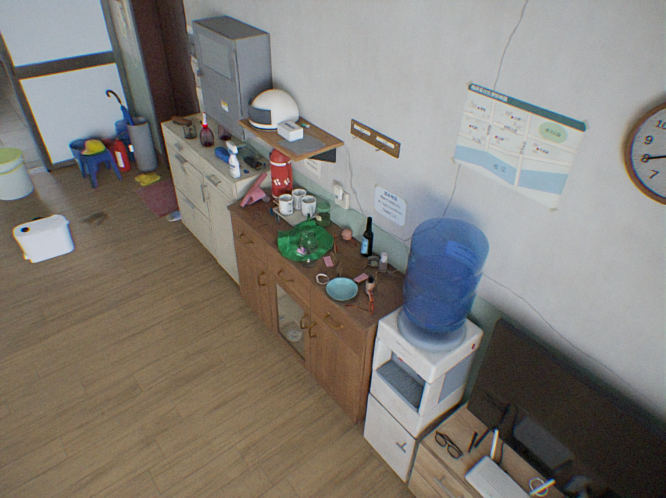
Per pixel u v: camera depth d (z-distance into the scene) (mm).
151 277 3499
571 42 1302
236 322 3166
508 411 1841
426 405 1932
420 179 1967
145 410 2644
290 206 2640
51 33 4124
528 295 1748
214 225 3295
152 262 3632
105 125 4792
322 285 2228
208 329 3114
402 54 1791
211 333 3088
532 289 1723
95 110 4662
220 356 2943
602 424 1510
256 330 3114
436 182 1901
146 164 4674
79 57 4336
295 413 2644
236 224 2762
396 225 2207
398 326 1920
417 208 2048
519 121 1512
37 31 4056
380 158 2118
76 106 4537
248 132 2659
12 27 3937
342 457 2451
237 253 2937
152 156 4670
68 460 2418
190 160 3180
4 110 5811
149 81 4197
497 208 1711
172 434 2535
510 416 1842
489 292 1898
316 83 2284
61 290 3378
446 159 1814
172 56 4065
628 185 1325
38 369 2848
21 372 2830
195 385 2776
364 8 1857
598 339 1586
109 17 4325
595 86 1296
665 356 1427
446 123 1749
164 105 4382
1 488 2306
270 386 2779
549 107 1419
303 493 2307
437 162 1856
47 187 4449
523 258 1703
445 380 1923
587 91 1317
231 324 3151
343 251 2430
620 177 1334
